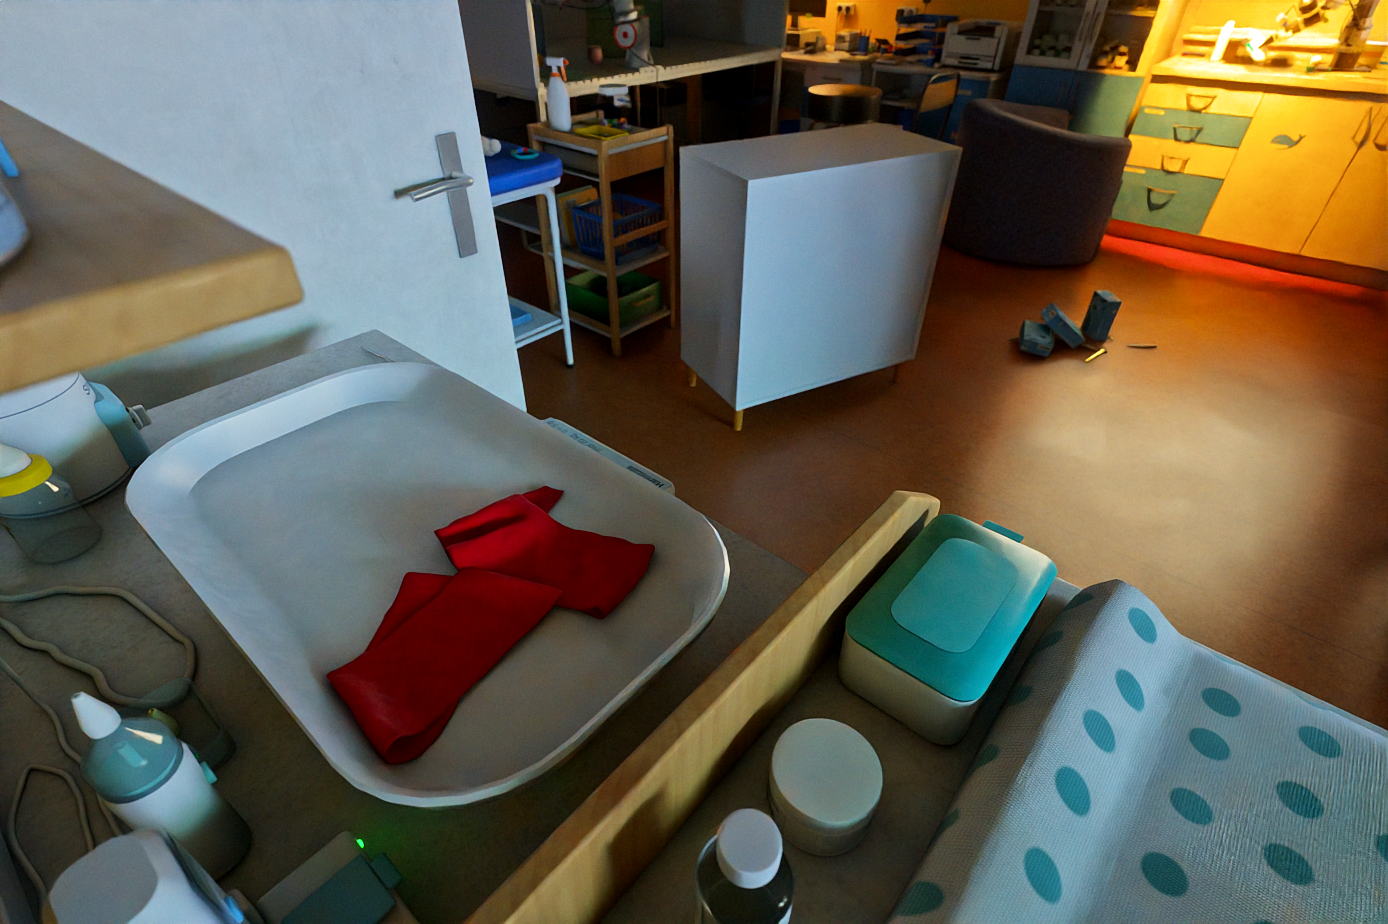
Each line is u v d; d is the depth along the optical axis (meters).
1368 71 3.352
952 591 0.586
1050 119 3.898
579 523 0.664
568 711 0.504
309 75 1.055
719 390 2.463
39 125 0.340
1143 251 3.909
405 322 1.335
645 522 0.646
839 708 0.578
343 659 0.539
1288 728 0.541
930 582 0.594
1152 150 3.771
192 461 0.712
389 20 1.108
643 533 0.643
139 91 0.919
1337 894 0.448
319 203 1.136
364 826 0.501
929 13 4.677
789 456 2.370
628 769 0.419
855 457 2.367
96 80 0.886
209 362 1.107
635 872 0.463
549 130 2.562
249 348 1.143
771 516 2.125
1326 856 0.467
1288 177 3.476
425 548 0.636
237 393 0.964
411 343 1.362
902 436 2.468
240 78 0.993
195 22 0.934
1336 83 3.216
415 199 1.190
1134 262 3.780
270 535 0.649
